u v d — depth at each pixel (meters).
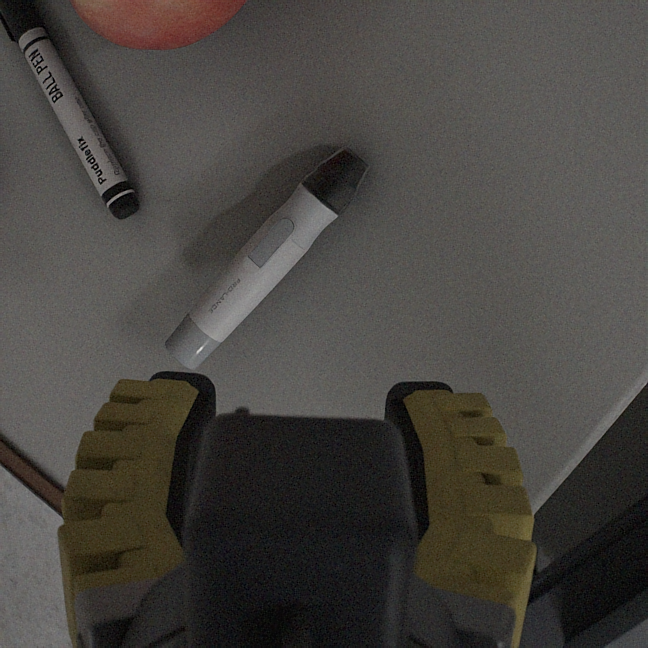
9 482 0.434
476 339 0.360
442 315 0.364
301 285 0.381
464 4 0.348
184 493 0.171
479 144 0.352
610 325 0.343
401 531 0.099
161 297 0.402
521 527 0.165
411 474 0.180
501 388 0.359
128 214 0.397
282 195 0.380
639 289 0.338
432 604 0.132
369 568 0.098
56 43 0.407
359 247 0.372
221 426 0.116
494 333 0.358
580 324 0.347
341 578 0.099
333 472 0.107
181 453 0.183
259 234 0.362
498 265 0.355
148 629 0.125
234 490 0.103
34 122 0.415
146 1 0.317
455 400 0.203
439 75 0.354
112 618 0.132
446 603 0.139
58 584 0.431
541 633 1.135
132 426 0.188
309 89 0.372
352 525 0.098
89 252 0.411
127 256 0.405
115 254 0.407
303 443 0.113
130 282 0.406
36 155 0.416
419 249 0.364
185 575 0.101
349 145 0.369
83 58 0.403
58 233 0.416
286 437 0.114
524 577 0.149
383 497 0.103
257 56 0.377
